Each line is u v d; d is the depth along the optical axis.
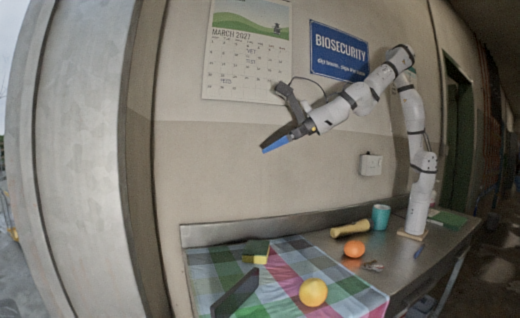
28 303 0.787
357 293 0.448
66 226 0.213
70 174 0.212
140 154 0.419
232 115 0.687
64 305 0.200
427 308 0.918
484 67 1.766
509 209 2.984
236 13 0.631
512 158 3.628
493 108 1.821
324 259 0.625
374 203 0.970
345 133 0.867
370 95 0.582
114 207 0.240
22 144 0.167
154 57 0.528
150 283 0.383
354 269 0.559
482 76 1.689
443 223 0.788
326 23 0.773
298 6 0.717
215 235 0.694
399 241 0.707
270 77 0.709
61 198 0.208
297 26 0.728
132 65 0.276
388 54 0.682
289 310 0.407
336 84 0.822
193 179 0.666
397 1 0.948
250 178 0.737
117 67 0.219
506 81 2.437
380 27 0.898
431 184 0.690
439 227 0.786
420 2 1.062
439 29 1.188
